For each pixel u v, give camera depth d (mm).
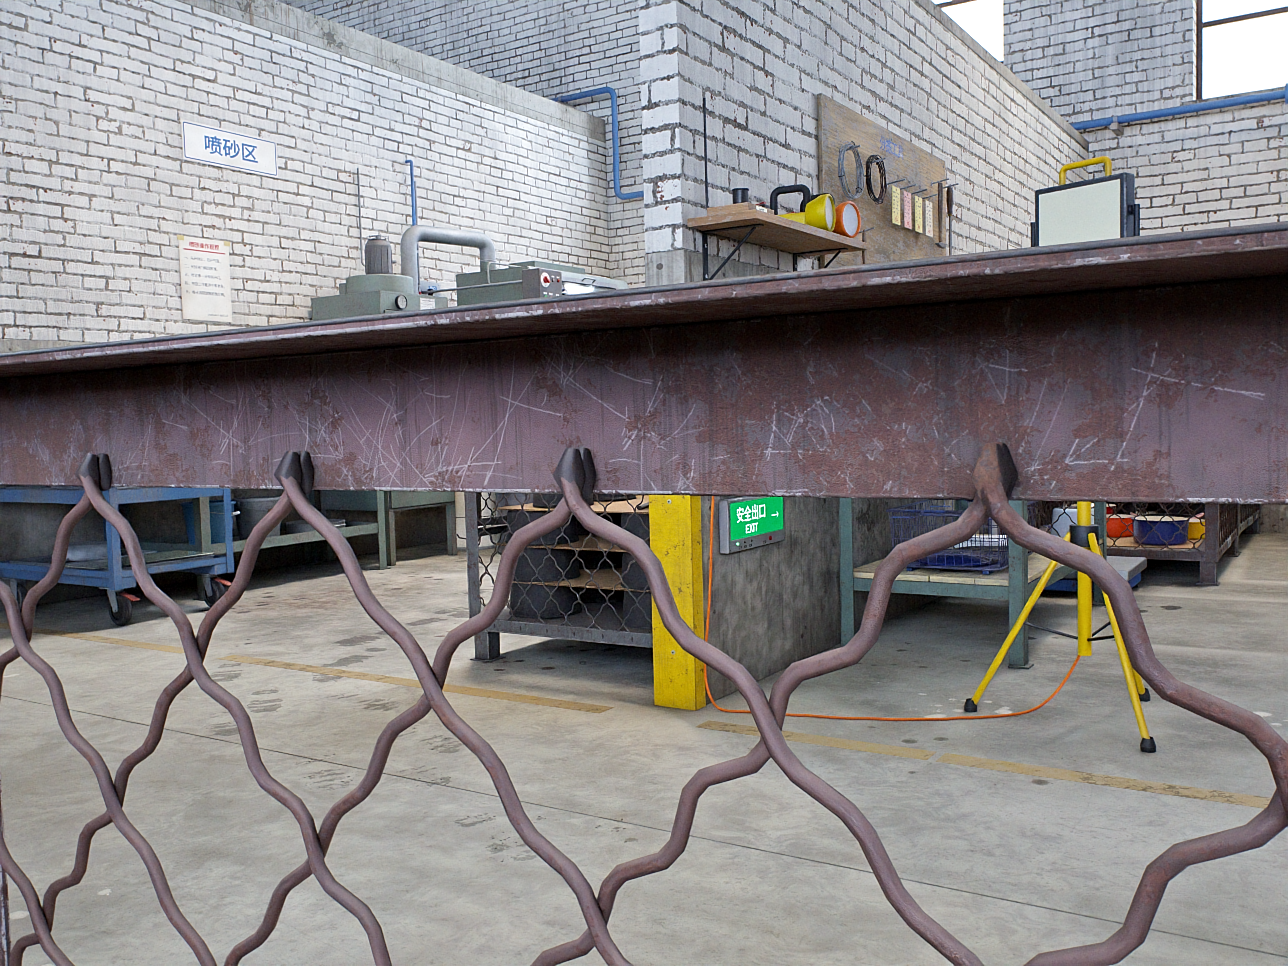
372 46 6856
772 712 288
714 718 2901
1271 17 6610
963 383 261
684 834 308
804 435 284
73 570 4610
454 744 2733
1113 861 1922
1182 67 6723
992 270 211
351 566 362
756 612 3279
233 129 6031
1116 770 2399
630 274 8912
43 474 471
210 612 409
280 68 6286
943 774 2405
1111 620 2647
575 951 332
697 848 2032
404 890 1885
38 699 3320
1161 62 6782
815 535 3622
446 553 6752
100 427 447
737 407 294
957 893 1812
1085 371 247
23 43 5090
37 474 473
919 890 1828
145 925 1779
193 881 1947
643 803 2277
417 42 9947
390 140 6993
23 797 2425
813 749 2610
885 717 2865
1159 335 238
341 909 1818
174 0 5728
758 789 2342
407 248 6800
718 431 297
